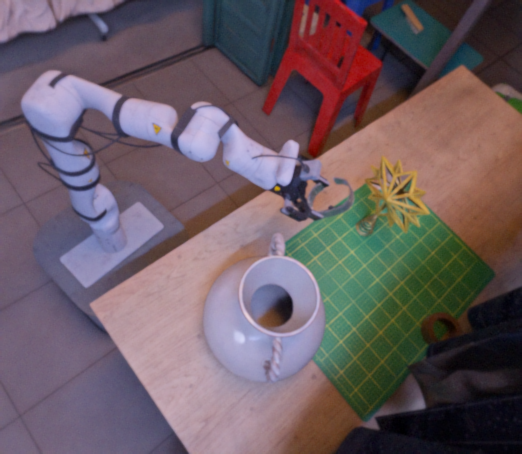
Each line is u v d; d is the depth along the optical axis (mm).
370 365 898
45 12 1694
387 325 951
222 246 966
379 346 923
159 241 1407
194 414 787
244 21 2030
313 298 679
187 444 761
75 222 1379
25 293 1520
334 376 871
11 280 1531
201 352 843
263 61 2093
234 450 771
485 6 1473
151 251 1384
